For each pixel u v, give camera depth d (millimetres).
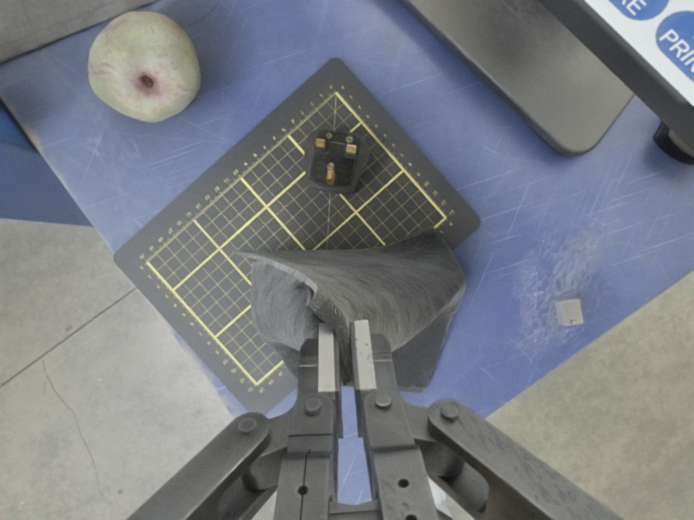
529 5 366
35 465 1420
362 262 298
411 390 384
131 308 1405
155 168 387
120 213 388
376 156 383
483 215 387
